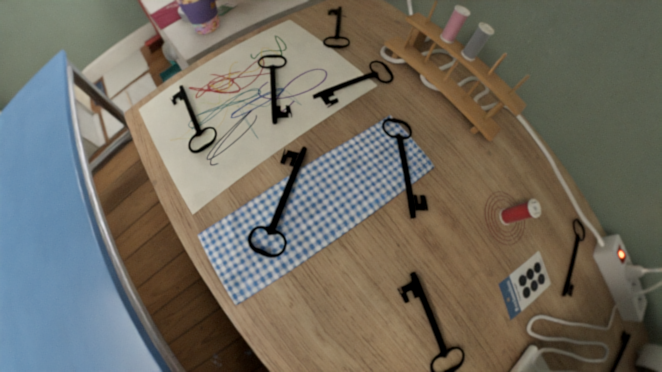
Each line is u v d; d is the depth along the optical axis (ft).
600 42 0.505
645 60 0.359
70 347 0.810
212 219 0.905
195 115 1.028
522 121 1.038
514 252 0.852
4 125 1.281
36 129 1.225
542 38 0.746
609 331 0.686
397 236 0.884
